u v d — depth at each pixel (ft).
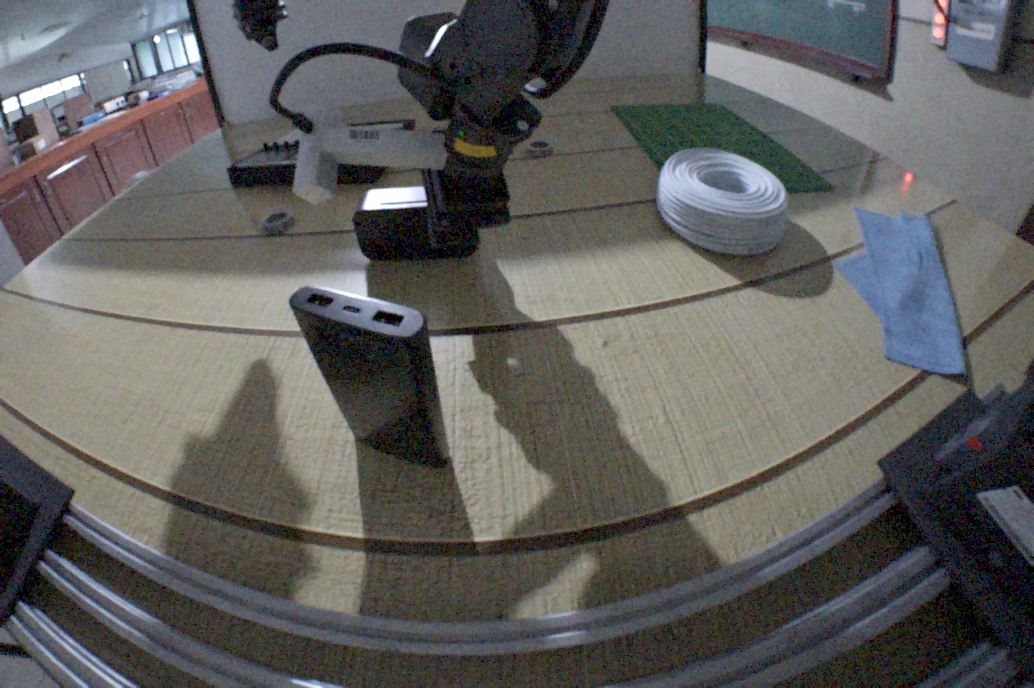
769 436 0.449
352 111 3.698
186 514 0.549
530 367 0.860
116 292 1.390
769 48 4.785
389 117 3.261
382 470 0.668
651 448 0.567
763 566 0.199
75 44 27.864
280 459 0.706
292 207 1.941
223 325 1.165
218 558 0.460
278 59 3.846
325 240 1.596
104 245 1.830
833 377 0.460
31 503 0.380
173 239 1.794
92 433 0.721
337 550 0.499
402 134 1.013
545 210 1.527
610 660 0.193
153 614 0.294
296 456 0.713
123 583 0.340
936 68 1.312
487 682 0.213
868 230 0.777
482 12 0.650
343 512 0.580
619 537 0.417
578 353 0.862
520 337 0.959
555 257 1.241
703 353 0.730
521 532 0.489
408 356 0.485
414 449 0.633
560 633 0.256
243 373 0.964
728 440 0.498
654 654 0.172
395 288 1.246
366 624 0.320
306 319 0.551
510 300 1.099
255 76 3.950
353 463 0.690
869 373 0.390
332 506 0.594
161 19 29.538
